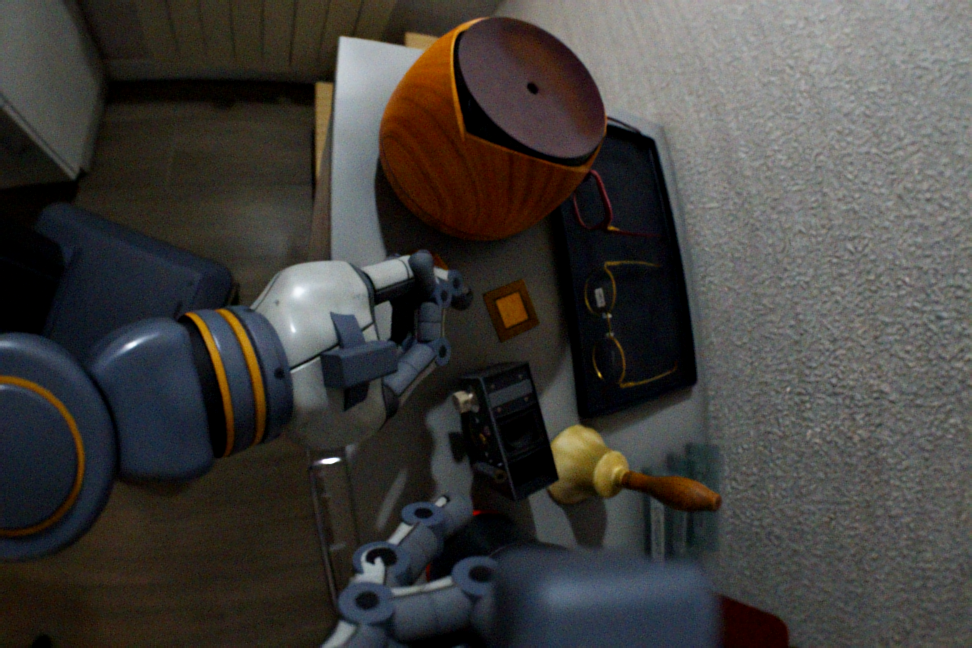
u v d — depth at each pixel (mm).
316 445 166
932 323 229
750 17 351
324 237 442
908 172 235
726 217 442
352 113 306
